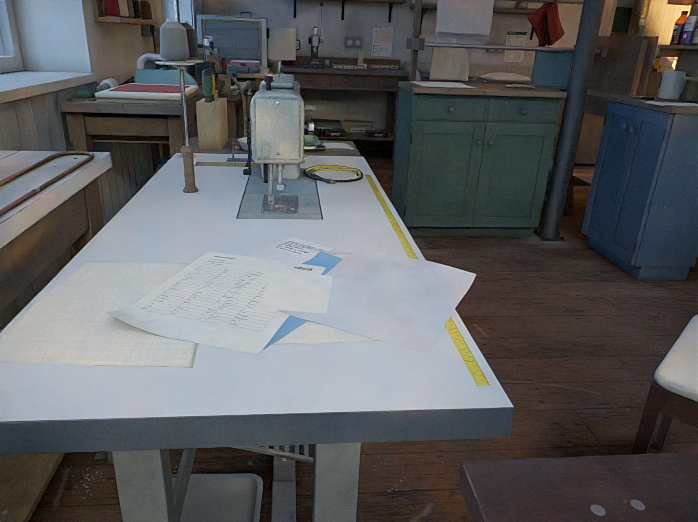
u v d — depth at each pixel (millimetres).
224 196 1264
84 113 2044
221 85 3048
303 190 1341
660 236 2779
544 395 1890
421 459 1576
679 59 2957
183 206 1179
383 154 5748
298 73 5028
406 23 5483
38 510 1358
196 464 1523
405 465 1552
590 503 518
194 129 2382
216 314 730
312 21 5394
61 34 2259
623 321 2429
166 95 2007
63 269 849
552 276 2873
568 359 2114
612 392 1922
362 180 1459
